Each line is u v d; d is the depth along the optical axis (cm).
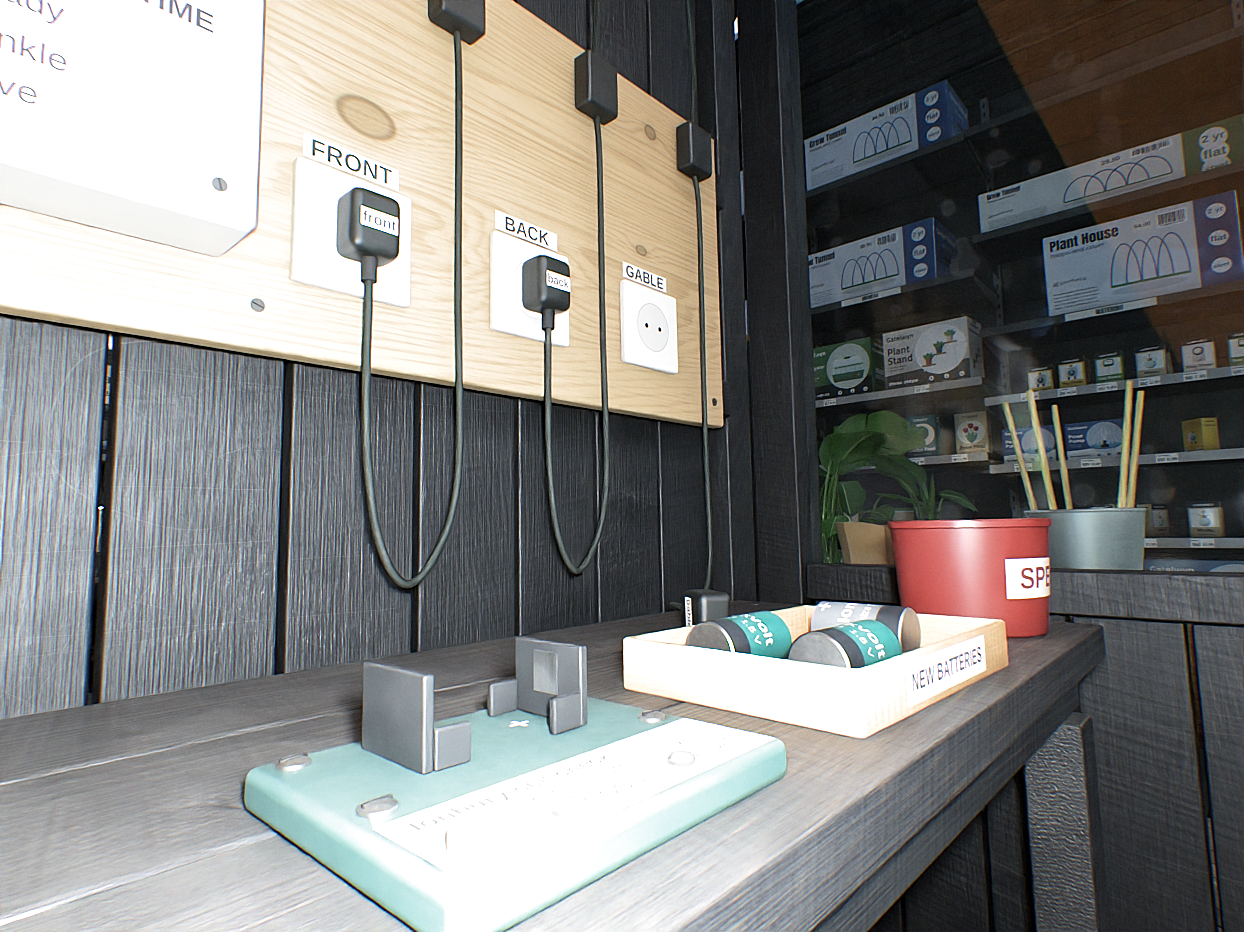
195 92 36.1
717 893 16.8
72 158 32.0
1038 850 55.0
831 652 32.7
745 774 22.1
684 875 17.6
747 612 70.8
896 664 31.1
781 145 101.5
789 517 96.7
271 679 42.2
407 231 50.6
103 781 25.1
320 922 15.8
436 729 21.6
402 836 16.9
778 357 99.5
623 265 69.7
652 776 20.6
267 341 43.5
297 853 19.2
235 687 40.2
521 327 57.9
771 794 22.8
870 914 26.7
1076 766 53.7
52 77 31.6
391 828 17.3
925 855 31.1
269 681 41.7
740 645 37.0
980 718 32.2
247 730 31.5
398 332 50.4
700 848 19.1
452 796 19.5
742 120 106.4
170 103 35.1
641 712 28.0
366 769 21.8
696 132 77.3
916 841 30.5
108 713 34.8
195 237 38.4
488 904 14.7
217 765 26.6
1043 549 53.9
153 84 34.6
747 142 105.5
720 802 21.0
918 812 25.9
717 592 55.5
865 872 22.3
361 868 16.7
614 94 67.2
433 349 52.5
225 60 37.3
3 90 30.3
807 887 19.6
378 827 17.4
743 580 86.1
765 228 102.4
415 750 21.5
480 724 26.7
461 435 51.4
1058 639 51.5
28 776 25.9
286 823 19.7
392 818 18.0
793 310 99.6
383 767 22.0
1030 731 46.0
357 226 44.5
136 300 38.5
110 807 22.7
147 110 34.4
